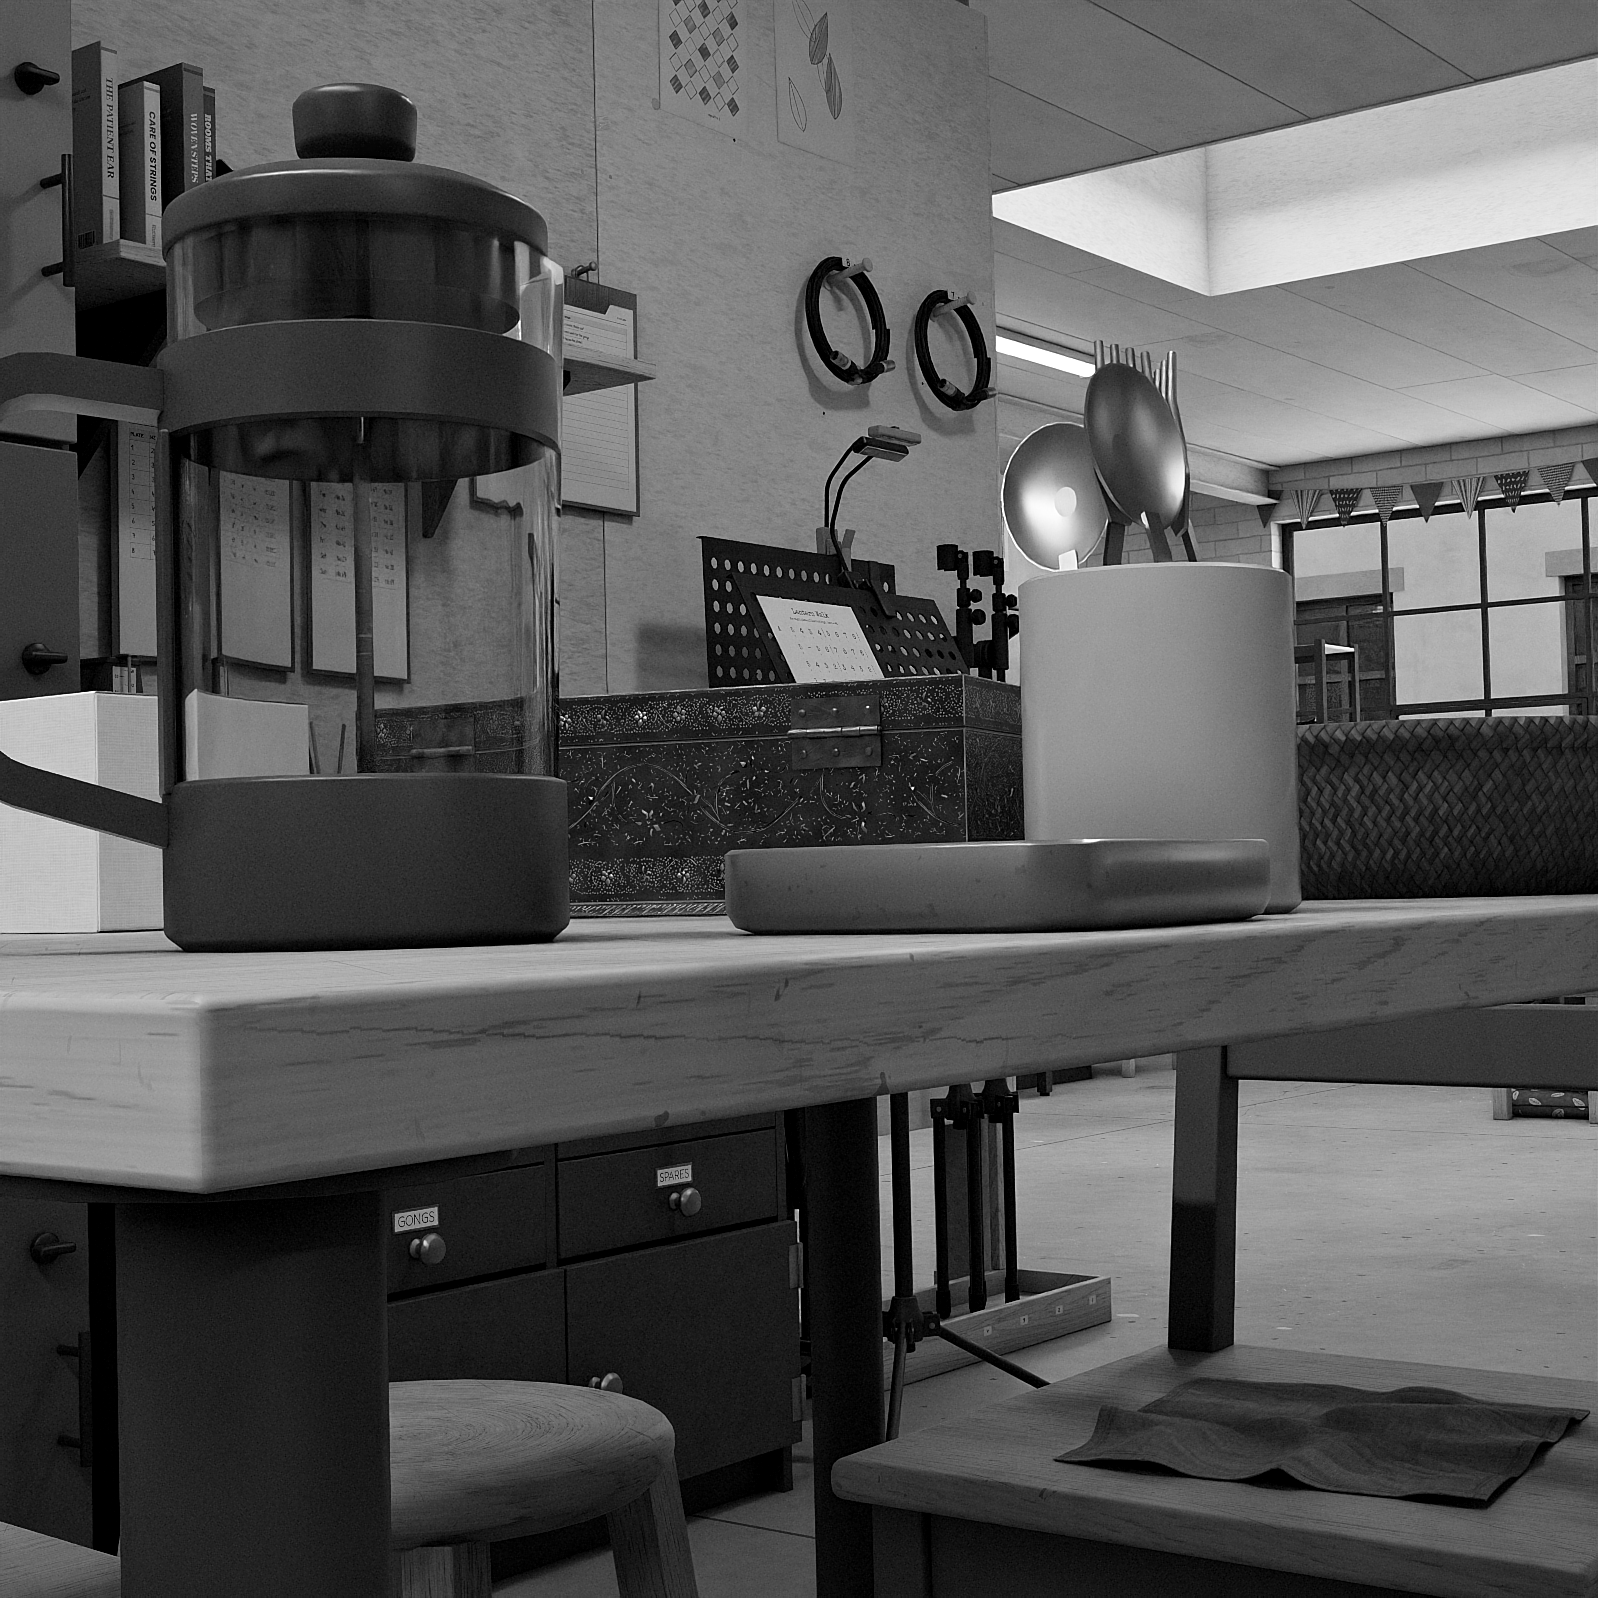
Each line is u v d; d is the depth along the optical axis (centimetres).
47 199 231.9
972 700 95.2
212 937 56.6
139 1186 34.4
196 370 57.2
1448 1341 382.6
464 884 56.6
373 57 313.9
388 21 316.3
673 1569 138.5
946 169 419.6
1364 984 63.3
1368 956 63.5
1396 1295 424.8
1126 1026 53.5
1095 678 72.9
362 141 59.8
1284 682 74.1
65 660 228.6
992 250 430.4
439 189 57.1
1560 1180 572.9
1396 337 818.1
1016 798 100.2
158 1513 38.4
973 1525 123.9
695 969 42.0
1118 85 549.0
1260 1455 124.0
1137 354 835.5
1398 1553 107.5
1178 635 72.2
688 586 360.3
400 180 56.7
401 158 61.0
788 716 97.2
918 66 414.0
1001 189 630.0
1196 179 747.6
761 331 376.6
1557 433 999.6
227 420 56.7
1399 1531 109.7
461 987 37.5
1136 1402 137.7
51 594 230.6
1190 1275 153.0
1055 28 511.0
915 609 349.3
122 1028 34.4
